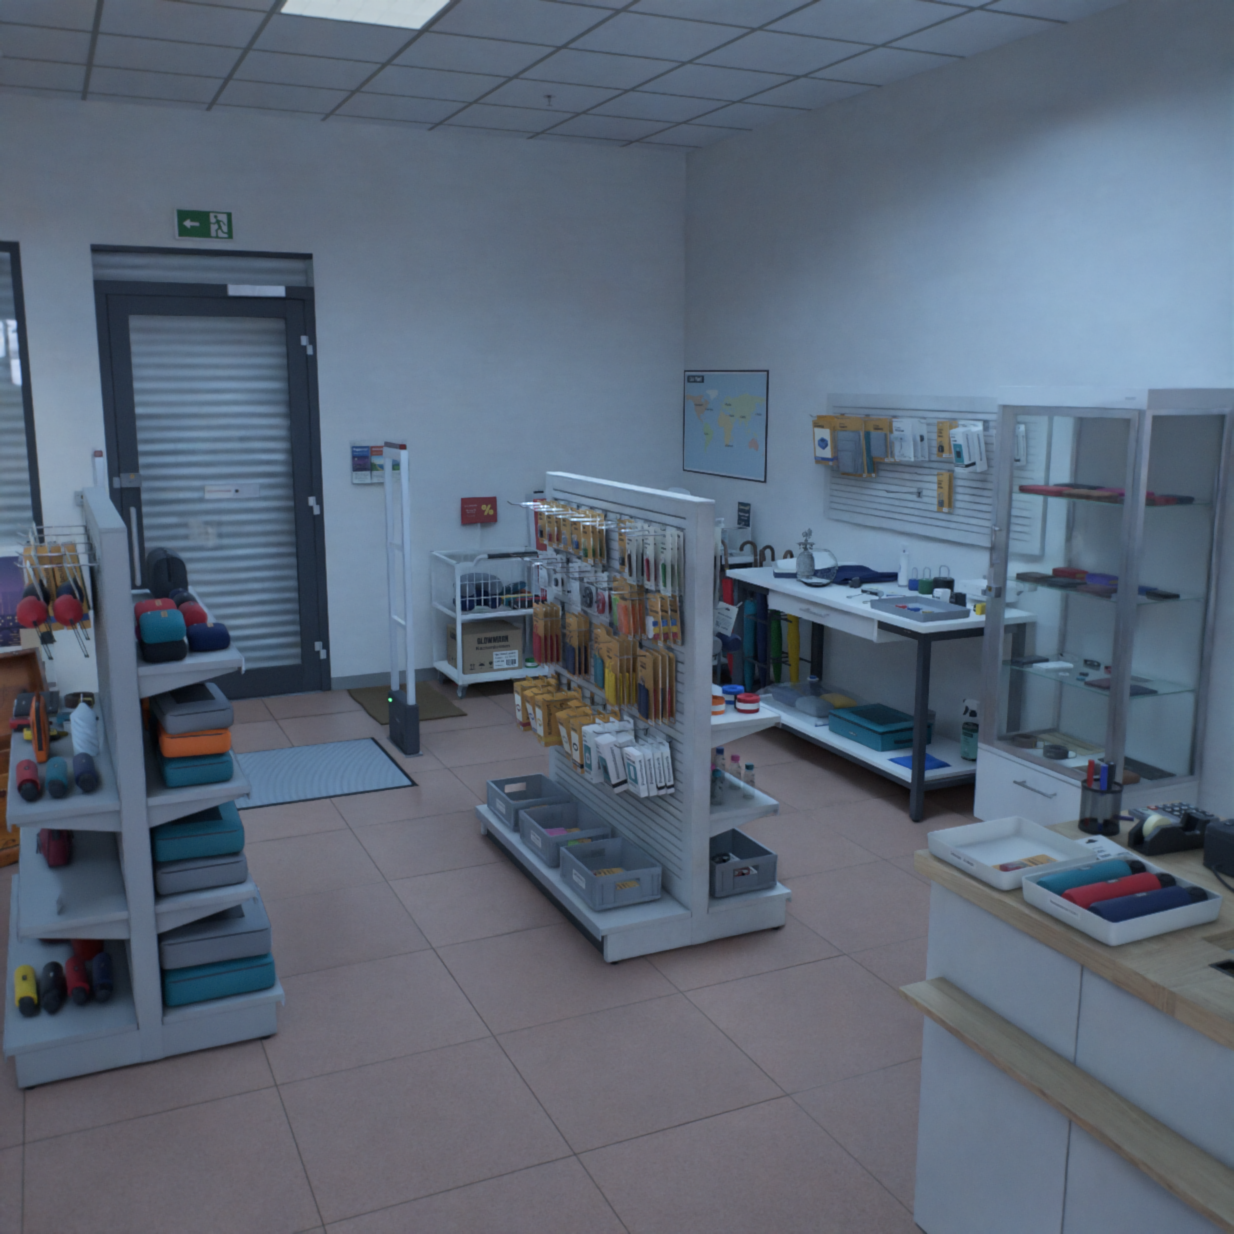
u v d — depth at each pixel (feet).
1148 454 13.684
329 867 15.422
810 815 17.287
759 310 23.211
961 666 18.782
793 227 21.972
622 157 24.734
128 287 21.361
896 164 19.260
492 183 23.720
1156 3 14.682
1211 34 14.043
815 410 21.790
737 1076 10.843
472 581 23.677
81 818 10.445
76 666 22.052
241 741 20.711
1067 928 6.873
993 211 17.415
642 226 25.165
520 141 23.810
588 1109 10.351
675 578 12.703
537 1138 9.956
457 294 23.801
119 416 21.650
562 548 15.347
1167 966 6.432
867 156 19.902
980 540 18.037
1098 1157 6.882
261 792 18.106
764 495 23.558
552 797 15.552
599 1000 12.156
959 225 18.070
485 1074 10.865
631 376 25.629
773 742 20.725
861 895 14.628
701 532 12.443
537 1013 11.906
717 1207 9.135
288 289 22.478
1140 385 15.327
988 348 17.719
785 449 22.767
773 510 23.307
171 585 13.314
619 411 25.649
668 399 26.076
